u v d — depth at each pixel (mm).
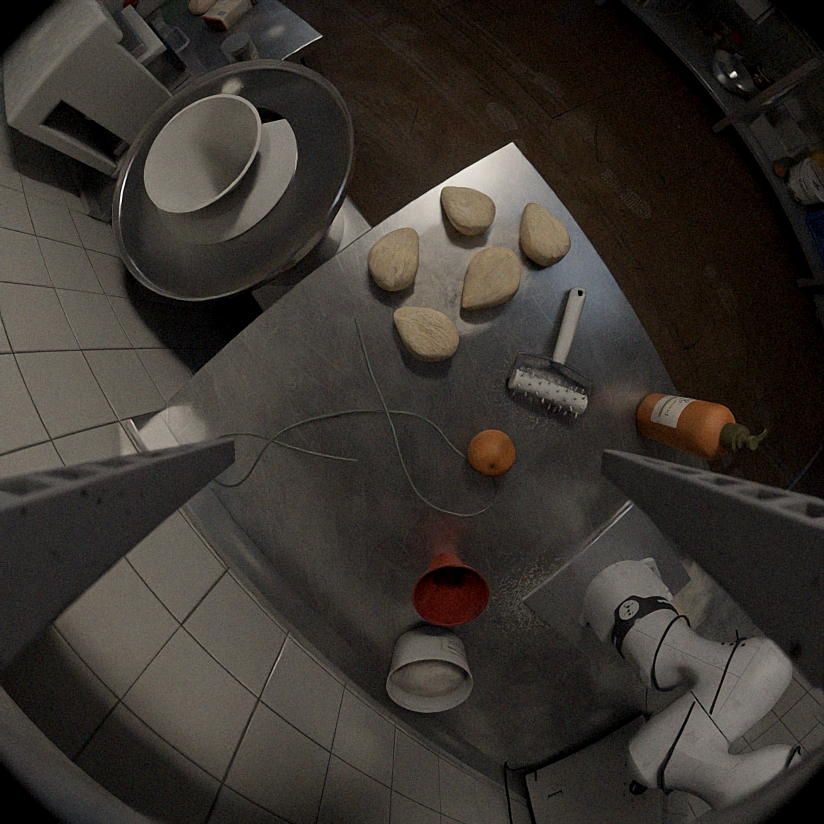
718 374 1454
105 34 311
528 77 1272
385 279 516
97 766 165
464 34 1236
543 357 547
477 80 1282
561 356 541
